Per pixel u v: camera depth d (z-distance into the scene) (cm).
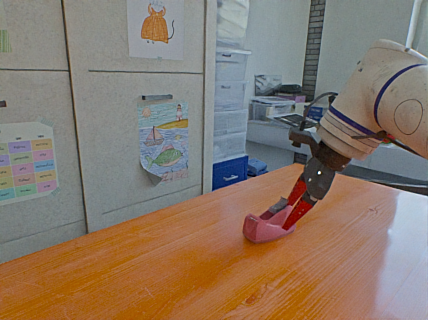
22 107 77.3
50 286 43.6
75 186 91.5
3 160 77.1
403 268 50.0
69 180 89.8
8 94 74.7
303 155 260.8
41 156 83.0
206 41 111.5
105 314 38.9
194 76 112.5
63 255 50.8
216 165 137.8
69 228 93.3
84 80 85.3
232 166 145.9
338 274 48.0
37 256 50.4
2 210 79.7
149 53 97.8
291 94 208.9
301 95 216.2
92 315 38.7
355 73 47.4
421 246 56.6
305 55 242.5
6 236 81.8
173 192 119.4
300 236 58.9
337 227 62.8
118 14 88.3
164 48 101.1
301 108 217.2
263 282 45.7
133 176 104.6
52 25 77.6
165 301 41.4
